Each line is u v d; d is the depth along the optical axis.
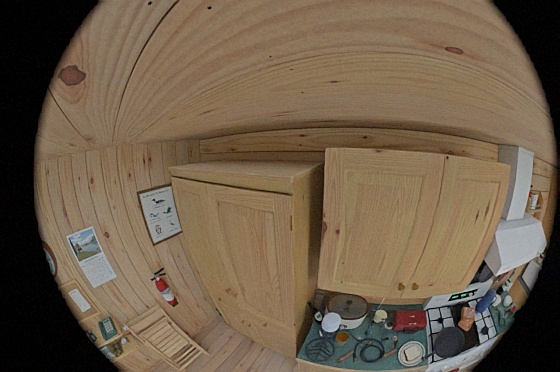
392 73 0.152
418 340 0.385
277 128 0.871
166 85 0.150
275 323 0.690
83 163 0.311
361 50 0.117
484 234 0.287
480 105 0.128
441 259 0.391
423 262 0.428
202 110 0.329
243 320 0.868
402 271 0.470
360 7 0.058
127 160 0.657
